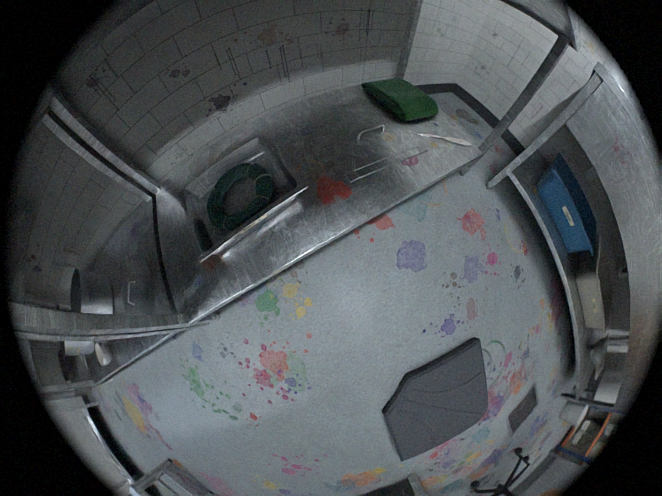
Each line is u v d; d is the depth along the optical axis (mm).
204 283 483
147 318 297
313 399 570
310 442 509
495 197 792
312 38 425
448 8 304
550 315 616
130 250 506
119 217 522
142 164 460
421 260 707
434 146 614
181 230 526
